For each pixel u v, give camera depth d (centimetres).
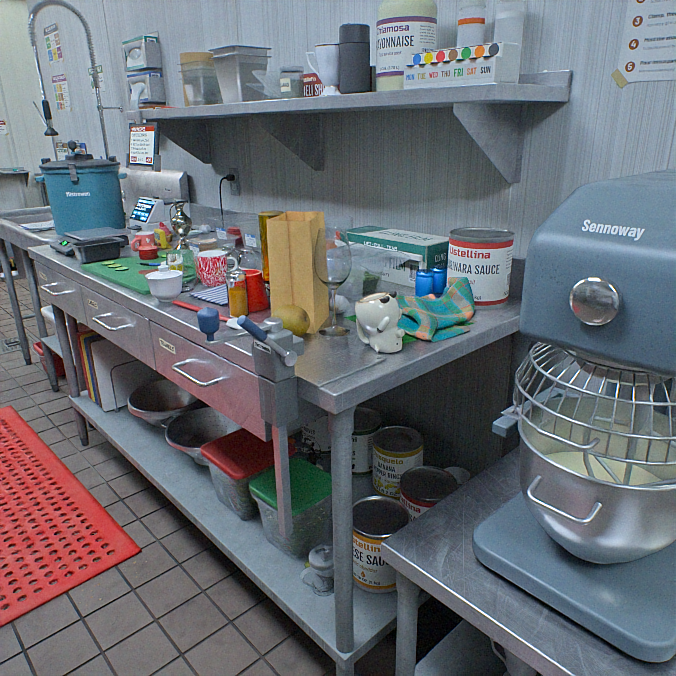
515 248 148.3
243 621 161.9
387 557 105.5
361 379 100.6
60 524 201.7
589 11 120.8
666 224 68.2
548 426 101.7
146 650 153.5
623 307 69.2
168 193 273.6
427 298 144.3
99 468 236.7
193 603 168.3
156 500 215.6
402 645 112.8
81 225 252.9
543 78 130.2
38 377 325.9
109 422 223.0
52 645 155.5
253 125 219.1
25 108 572.0
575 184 132.3
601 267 70.0
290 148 185.0
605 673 80.0
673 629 80.6
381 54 137.2
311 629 129.7
